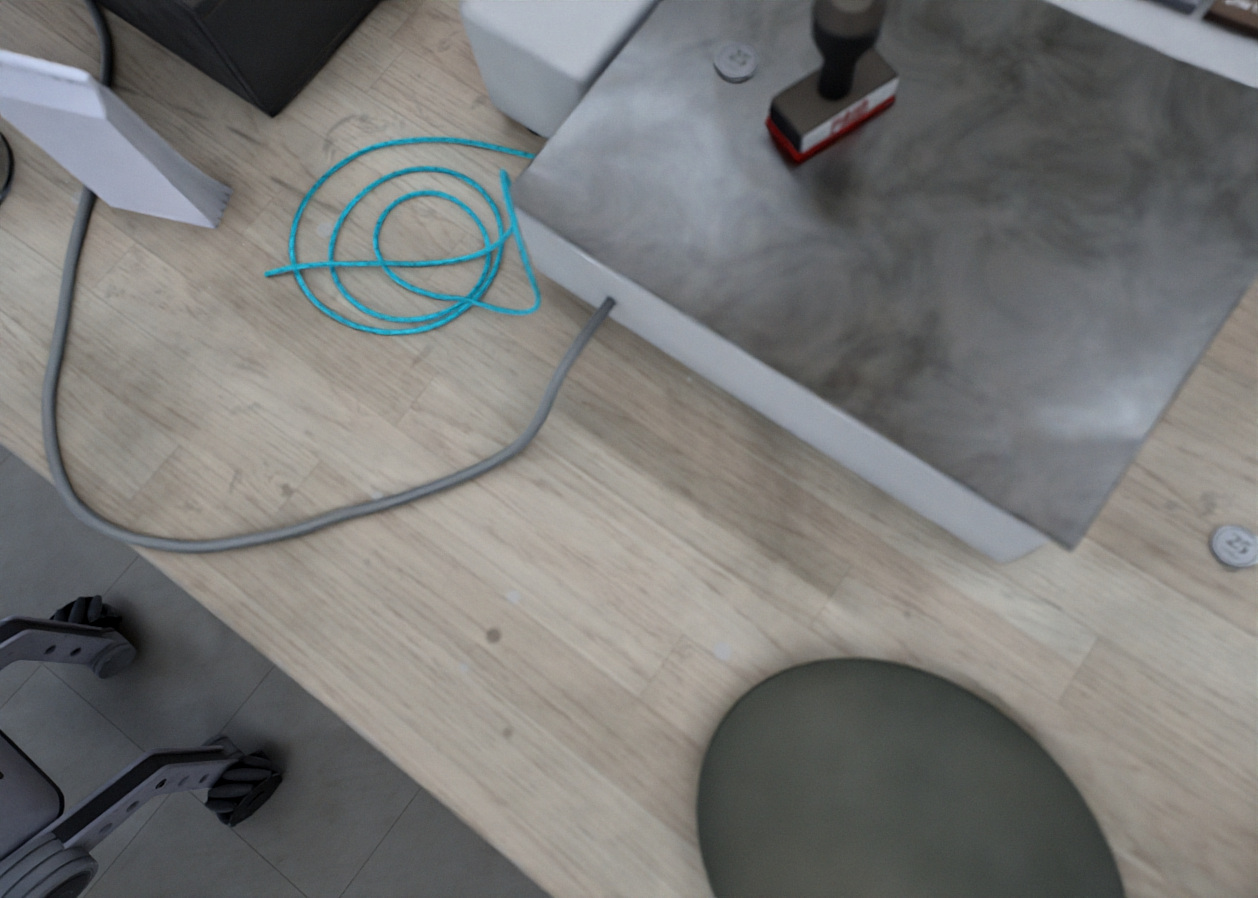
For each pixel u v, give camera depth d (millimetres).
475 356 615
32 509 1611
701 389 595
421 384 612
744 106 521
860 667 523
